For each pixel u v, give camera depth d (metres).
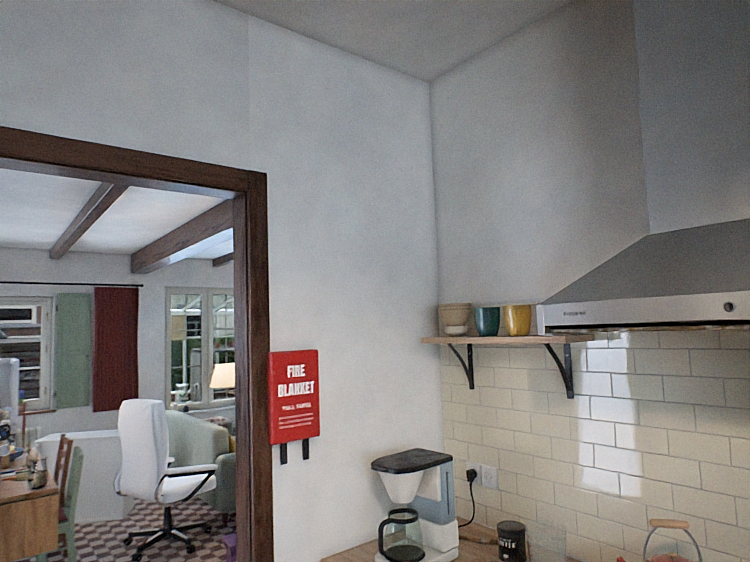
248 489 1.551
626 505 1.497
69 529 3.381
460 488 2.009
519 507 1.790
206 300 7.122
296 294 1.718
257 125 1.685
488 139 1.957
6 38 1.269
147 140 1.459
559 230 1.706
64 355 5.887
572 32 1.687
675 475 1.395
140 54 1.469
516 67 1.862
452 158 2.104
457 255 2.068
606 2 1.597
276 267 1.680
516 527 1.629
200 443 4.712
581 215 1.644
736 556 1.279
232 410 7.143
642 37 1.279
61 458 4.226
